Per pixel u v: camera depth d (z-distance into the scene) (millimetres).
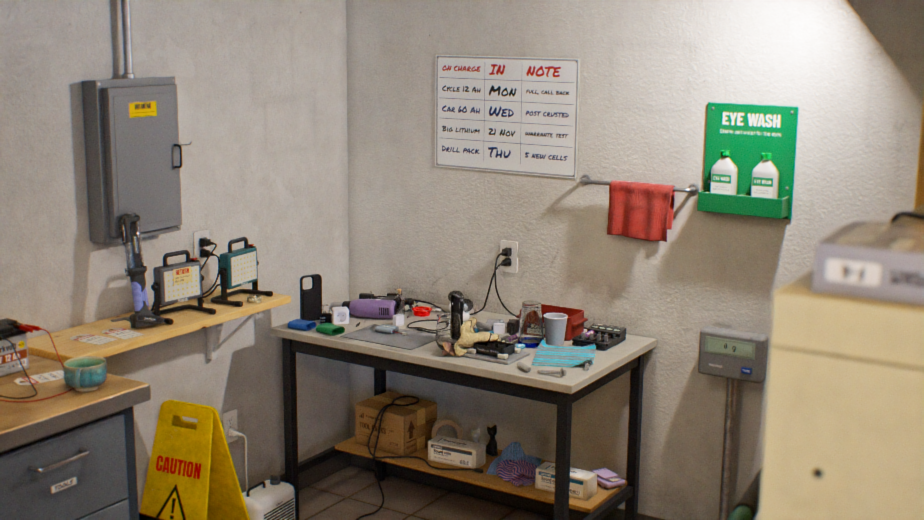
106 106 3491
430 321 4251
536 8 4098
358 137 4608
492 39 4213
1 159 3306
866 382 980
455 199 4410
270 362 4398
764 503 1047
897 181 3538
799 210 3715
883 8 3479
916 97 3470
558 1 4048
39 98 3391
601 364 3735
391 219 4586
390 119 4511
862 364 979
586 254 4150
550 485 4016
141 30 3685
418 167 4477
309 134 4439
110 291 3700
